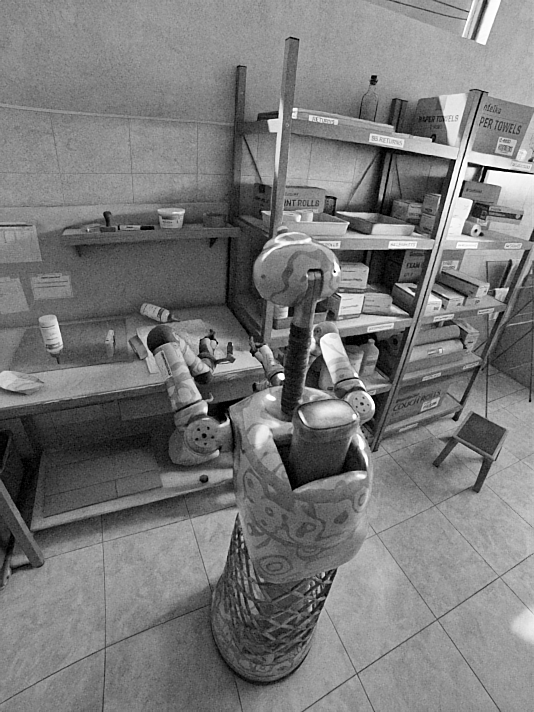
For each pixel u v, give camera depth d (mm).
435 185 1797
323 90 1328
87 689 1005
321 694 1033
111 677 1028
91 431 1682
